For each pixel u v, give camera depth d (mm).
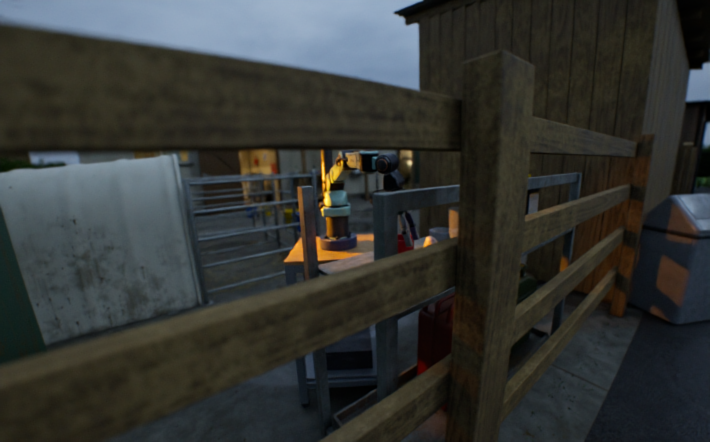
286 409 1213
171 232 2056
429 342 1049
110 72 203
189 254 2139
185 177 6477
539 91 2125
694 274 1568
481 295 491
